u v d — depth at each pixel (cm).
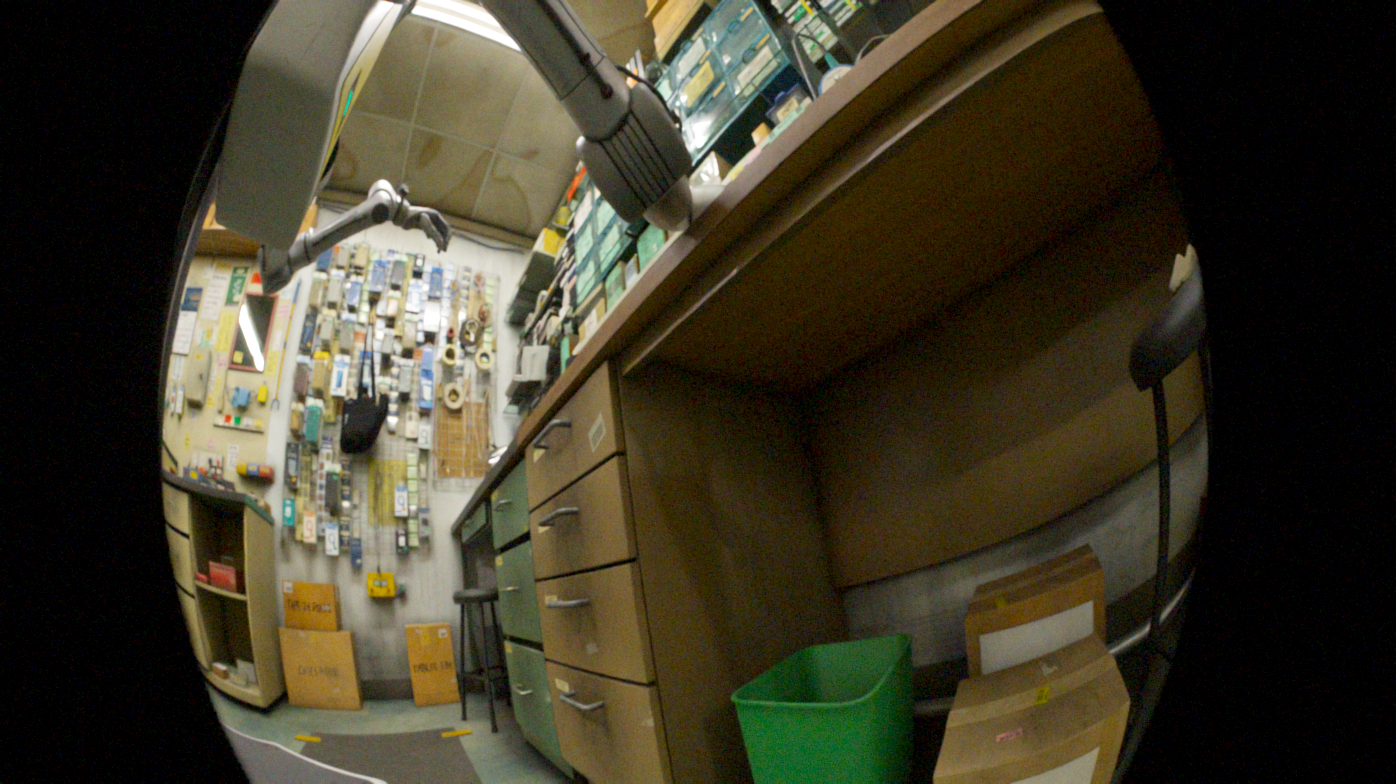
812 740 37.3
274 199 22.7
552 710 77.7
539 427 84.2
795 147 34.8
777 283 55.7
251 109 12.5
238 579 74.1
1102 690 16.9
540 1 25.3
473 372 224.4
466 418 213.5
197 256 76.3
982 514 64.0
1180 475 26.2
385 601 151.6
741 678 61.1
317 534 132.5
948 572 72.2
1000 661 43.3
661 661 52.3
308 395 144.1
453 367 211.8
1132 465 37.4
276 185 21.7
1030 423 57.2
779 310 62.6
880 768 33.4
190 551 45.2
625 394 62.8
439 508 187.8
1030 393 57.4
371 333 181.2
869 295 63.2
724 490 72.1
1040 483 54.6
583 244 164.9
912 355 78.6
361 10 18.4
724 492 71.9
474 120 185.2
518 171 228.3
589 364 65.1
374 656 137.7
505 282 257.7
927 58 25.2
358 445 151.2
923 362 76.5
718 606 62.7
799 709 39.0
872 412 85.7
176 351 60.2
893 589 82.1
